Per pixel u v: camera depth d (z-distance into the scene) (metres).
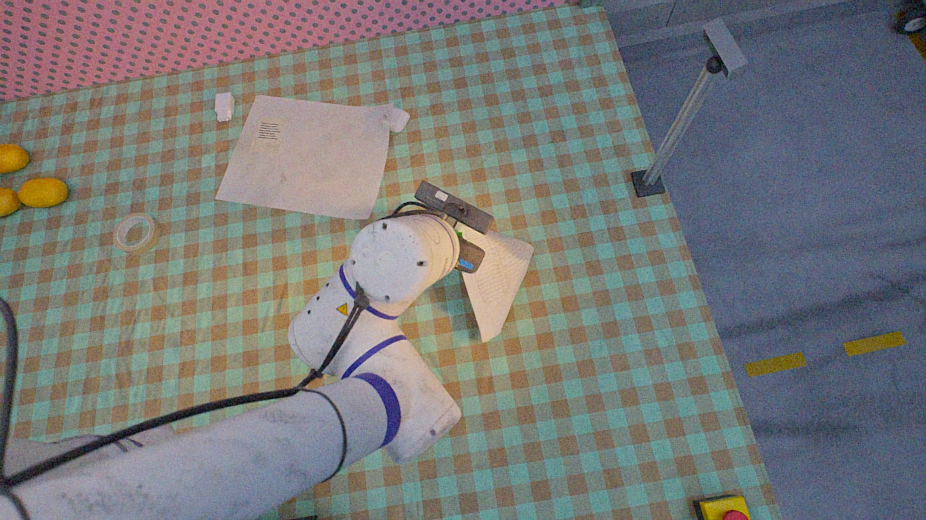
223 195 1.170
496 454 0.935
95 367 1.043
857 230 1.992
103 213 1.174
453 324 1.027
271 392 0.488
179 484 0.343
